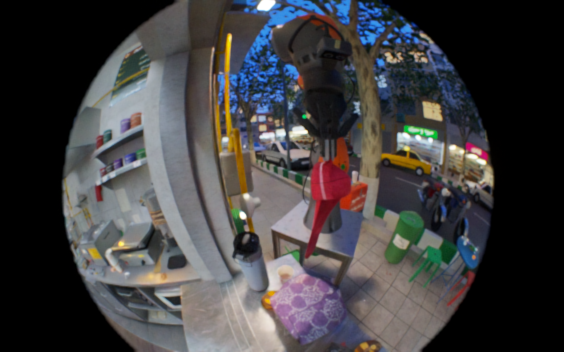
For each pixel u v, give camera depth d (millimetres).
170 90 185
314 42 123
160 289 467
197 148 297
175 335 425
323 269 1402
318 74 158
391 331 361
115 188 526
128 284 269
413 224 900
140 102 464
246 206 531
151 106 189
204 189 338
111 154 433
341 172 217
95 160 300
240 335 226
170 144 237
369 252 1485
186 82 209
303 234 676
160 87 180
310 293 254
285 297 248
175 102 206
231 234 419
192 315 257
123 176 562
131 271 360
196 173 315
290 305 226
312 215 690
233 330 240
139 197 689
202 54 193
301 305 227
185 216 304
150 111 194
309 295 249
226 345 179
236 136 465
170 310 489
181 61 160
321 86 165
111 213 518
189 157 274
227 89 570
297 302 235
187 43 118
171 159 249
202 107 265
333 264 1449
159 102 198
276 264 527
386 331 398
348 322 235
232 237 424
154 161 246
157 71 148
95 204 358
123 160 532
